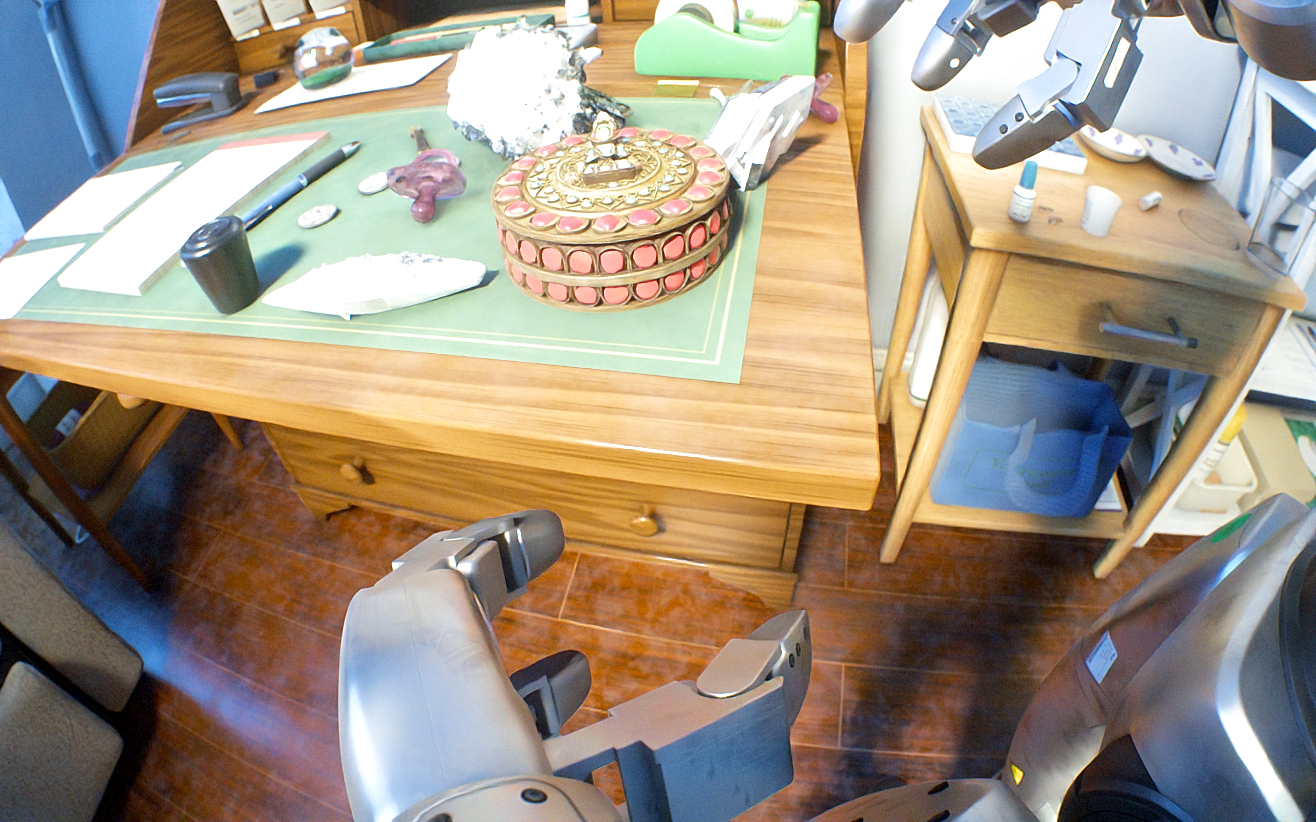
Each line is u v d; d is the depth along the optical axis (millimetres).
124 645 761
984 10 240
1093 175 668
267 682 867
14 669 513
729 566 892
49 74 923
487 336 249
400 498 977
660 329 245
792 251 281
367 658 110
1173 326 571
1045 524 875
